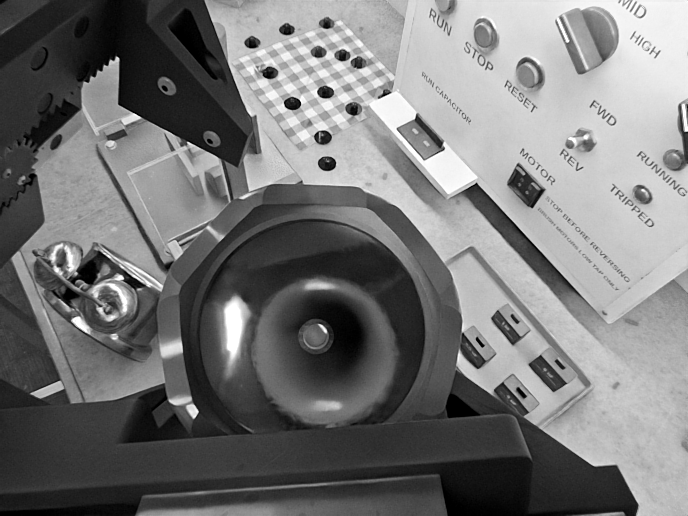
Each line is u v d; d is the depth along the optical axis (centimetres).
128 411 8.1
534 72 45.2
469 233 64.2
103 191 64.9
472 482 6.9
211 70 16.3
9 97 12.2
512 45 46.7
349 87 74.8
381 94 74.2
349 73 76.1
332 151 69.3
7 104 12.3
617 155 42.7
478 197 66.8
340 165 68.3
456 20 51.2
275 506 6.7
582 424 53.8
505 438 6.9
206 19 16.2
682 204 39.8
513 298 59.1
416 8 55.5
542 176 51.4
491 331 57.9
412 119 64.3
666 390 55.9
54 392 122.8
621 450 52.7
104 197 64.5
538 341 57.6
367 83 75.3
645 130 39.5
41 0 13.1
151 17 14.7
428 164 61.1
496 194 59.1
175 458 7.2
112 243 61.5
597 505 8.6
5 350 140.3
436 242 63.4
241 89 73.9
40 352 140.6
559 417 54.0
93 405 8.3
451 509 7.2
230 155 17.5
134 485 6.9
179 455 7.3
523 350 57.0
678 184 39.3
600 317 59.6
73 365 54.5
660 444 53.2
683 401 55.4
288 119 71.5
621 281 49.0
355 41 79.4
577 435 53.3
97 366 54.6
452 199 66.5
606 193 45.6
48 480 7.1
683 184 38.9
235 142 17.0
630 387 55.9
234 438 7.4
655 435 53.6
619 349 57.8
